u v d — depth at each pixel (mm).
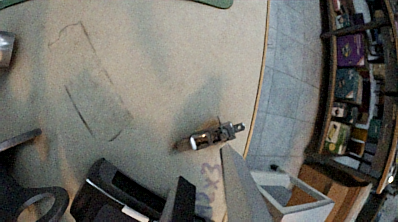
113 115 102
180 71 109
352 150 1048
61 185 95
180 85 110
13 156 77
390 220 791
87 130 98
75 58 90
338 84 914
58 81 88
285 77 1014
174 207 64
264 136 1025
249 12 115
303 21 1014
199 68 112
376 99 1629
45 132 88
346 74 840
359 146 973
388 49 429
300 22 1007
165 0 100
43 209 89
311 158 1196
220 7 108
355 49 743
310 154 1077
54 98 88
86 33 89
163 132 112
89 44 91
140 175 111
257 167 1045
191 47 109
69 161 96
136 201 87
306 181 1061
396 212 739
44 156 89
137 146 108
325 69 1124
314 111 1130
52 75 86
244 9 114
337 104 914
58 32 82
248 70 121
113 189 81
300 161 1158
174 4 102
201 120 117
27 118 81
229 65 117
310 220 471
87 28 89
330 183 827
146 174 112
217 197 129
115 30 95
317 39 1070
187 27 106
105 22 92
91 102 97
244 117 125
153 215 86
